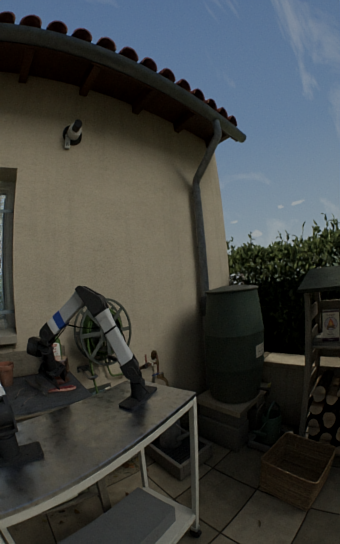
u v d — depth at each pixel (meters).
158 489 1.226
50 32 0.873
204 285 2.156
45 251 1.331
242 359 1.585
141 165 1.885
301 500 0.771
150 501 0.825
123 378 1.615
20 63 1.083
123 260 1.705
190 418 0.844
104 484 0.878
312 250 1.912
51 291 1.340
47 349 0.827
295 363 1.648
